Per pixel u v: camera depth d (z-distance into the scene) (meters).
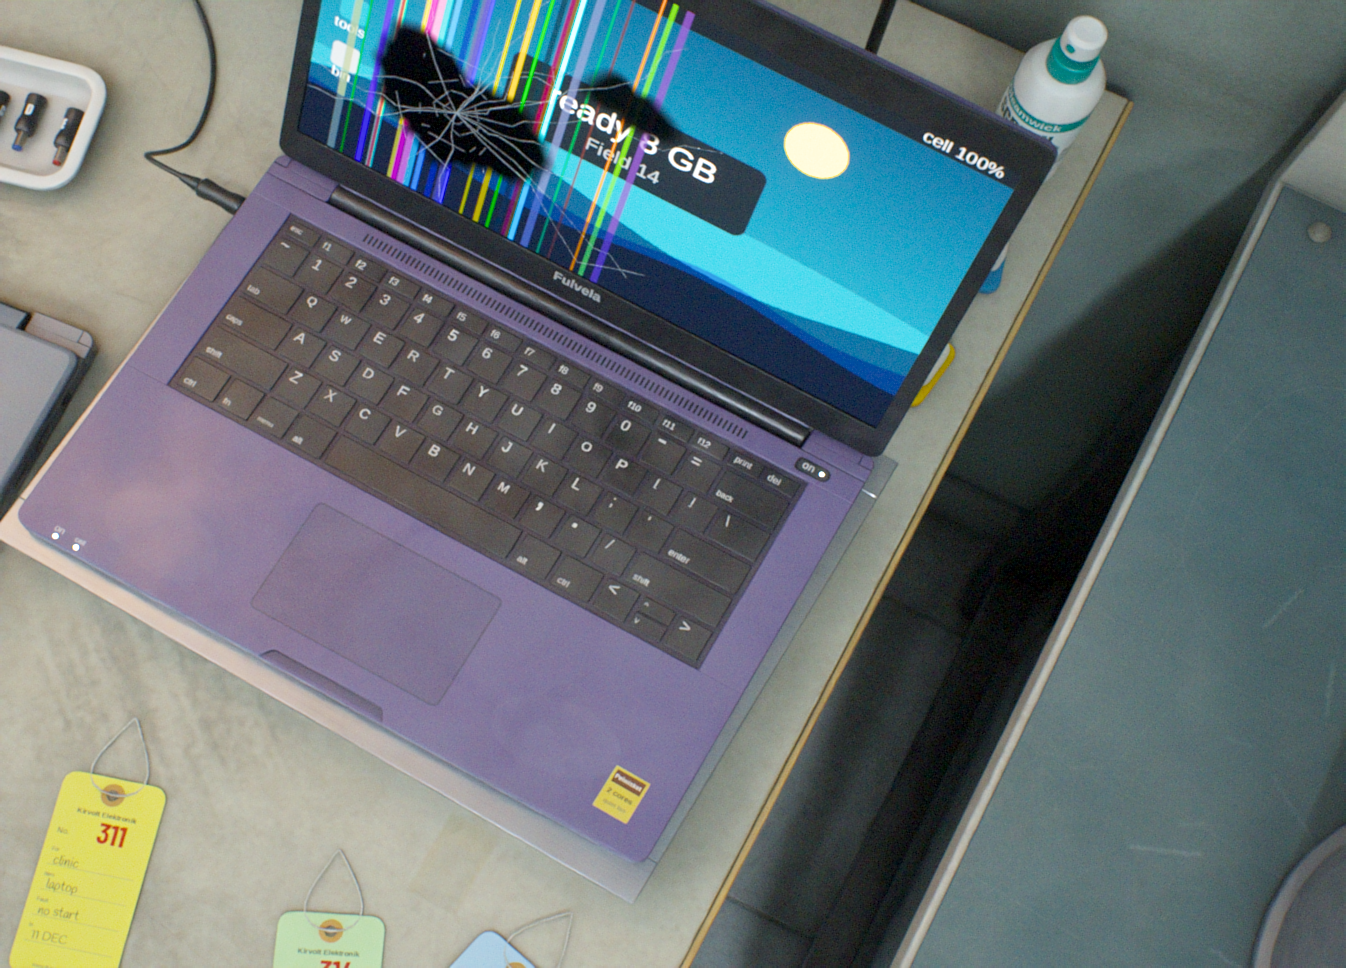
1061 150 1.050
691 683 0.934
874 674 1.777
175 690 0.983
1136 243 1.270
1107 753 0.974
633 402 0.979
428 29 0.915
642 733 0.926
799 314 0.932
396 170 0.984
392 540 0.950
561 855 0.922
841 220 0.884
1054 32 1.114
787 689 0.997
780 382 0.963
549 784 0.916
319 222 1.002
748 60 0.848
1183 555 1.008
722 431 0.976
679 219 0.925
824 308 0.922
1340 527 1.017
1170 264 1.273
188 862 0.957
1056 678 0.985
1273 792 0.971
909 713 1.767
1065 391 1.502
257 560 0.944
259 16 1.107
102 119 1.082
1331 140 1.029
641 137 0.902
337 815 0.967
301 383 0.974
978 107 0.816
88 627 0.991
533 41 0.893
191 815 0.964
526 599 0.944
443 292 0.994
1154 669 0.988
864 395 0.948
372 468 0.962
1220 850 0.961
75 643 0.989
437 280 0.995
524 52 0.899
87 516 0.948
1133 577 1.003
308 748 0.977
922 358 0.914
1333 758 0.978
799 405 0.968
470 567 0.948
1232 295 1.056
